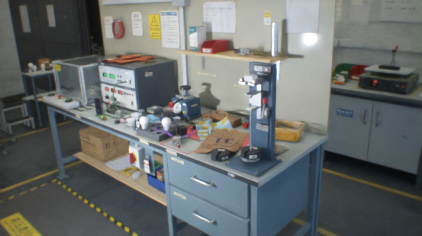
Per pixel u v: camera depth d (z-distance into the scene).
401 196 2.890
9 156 3.948
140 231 2.577
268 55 2.157
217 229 1.953
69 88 2.996
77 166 3.651
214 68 2.616
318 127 2.157
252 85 1.623
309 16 2.013
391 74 3.110
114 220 2.714
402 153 3.015
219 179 1.837
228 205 1.841
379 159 3.167
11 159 3.868
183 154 1.953
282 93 2.271
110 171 3.084
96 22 7.072
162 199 2.620
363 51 3.709
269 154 1.798
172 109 2.585
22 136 4.553
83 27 4.711
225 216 1.879
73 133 4.597
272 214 1.948
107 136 3.242
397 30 3.433
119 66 2.702
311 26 2.019
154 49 3.033
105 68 2.842
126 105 2.766
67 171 3.547
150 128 2.254
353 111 3.222
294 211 2.159
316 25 1.997
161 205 2.901
